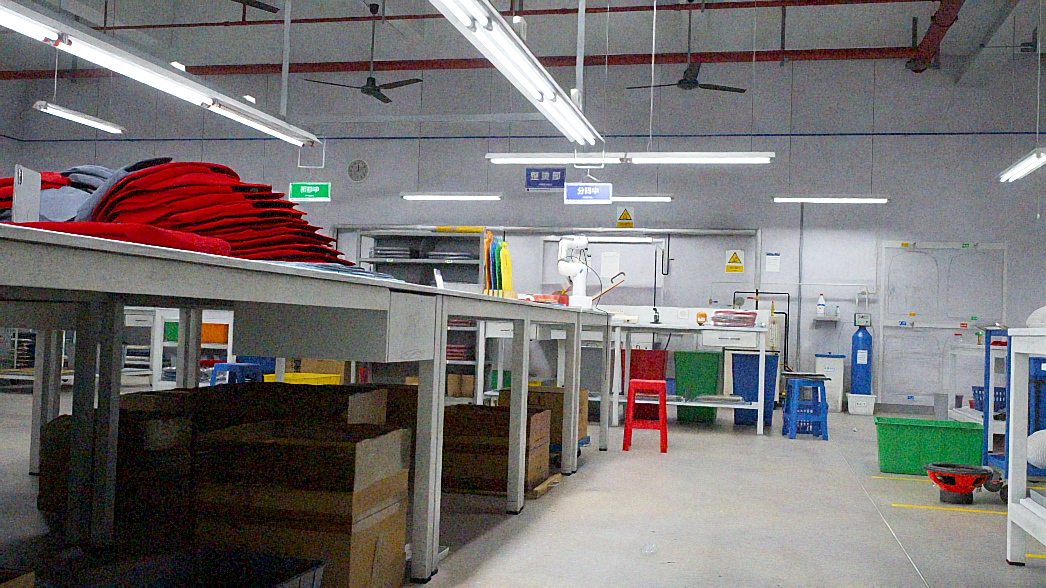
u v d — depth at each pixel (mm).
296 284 2181
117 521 3836
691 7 9837
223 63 12467
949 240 11014
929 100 11118
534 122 12144
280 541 2637
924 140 11114
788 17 10916
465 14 3849
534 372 12023
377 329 2722
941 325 10980
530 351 12045
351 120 6220
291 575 2505
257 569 2531
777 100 11496
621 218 11852
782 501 4871
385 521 2857
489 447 4763
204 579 2564
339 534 2606
